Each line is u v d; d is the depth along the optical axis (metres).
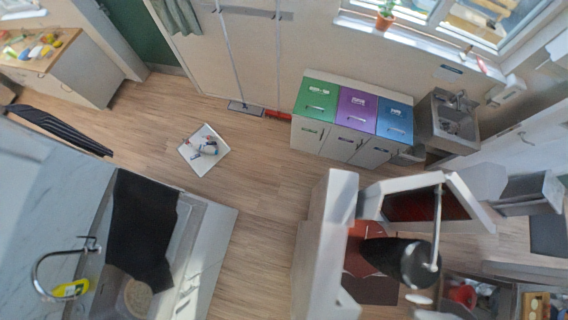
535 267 1.007
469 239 1.609
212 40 1.356
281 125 2.035
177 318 0.818
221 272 1.538
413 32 0.944
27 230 0.509
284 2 0.959
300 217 1.717
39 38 1.437
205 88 2.050
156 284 0.740
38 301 0.535
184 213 0.863
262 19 1.097
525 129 0.870
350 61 1.223
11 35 1.542
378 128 1.208
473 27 2.272
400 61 1.089
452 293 1.224
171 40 1.426
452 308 0.578
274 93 1.817
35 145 0.331
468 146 1.064
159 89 2.208
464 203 0.701
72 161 0.684
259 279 1.526
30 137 0.330
